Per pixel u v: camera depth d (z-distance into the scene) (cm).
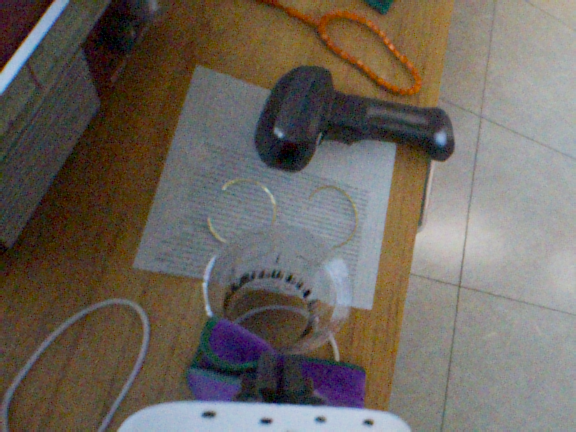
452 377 135.3
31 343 33.9
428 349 133.6
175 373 37.8
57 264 35.6
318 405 22.8
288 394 22.7
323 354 43.8
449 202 148.2
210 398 33.8
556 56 189.4
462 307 142.1
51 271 35.4
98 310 36.2
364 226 48.6
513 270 154.8
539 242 163.1
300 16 49.6
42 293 34.8
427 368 132.1
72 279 35.9
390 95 53.8
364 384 44.6
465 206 150.9
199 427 16.5
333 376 43.1
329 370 43.2
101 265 37.0
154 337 37.6
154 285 38.4
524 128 171.6
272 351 26.0
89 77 34.2
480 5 174.4
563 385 154.5
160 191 40.1
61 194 36.7
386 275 48.7
